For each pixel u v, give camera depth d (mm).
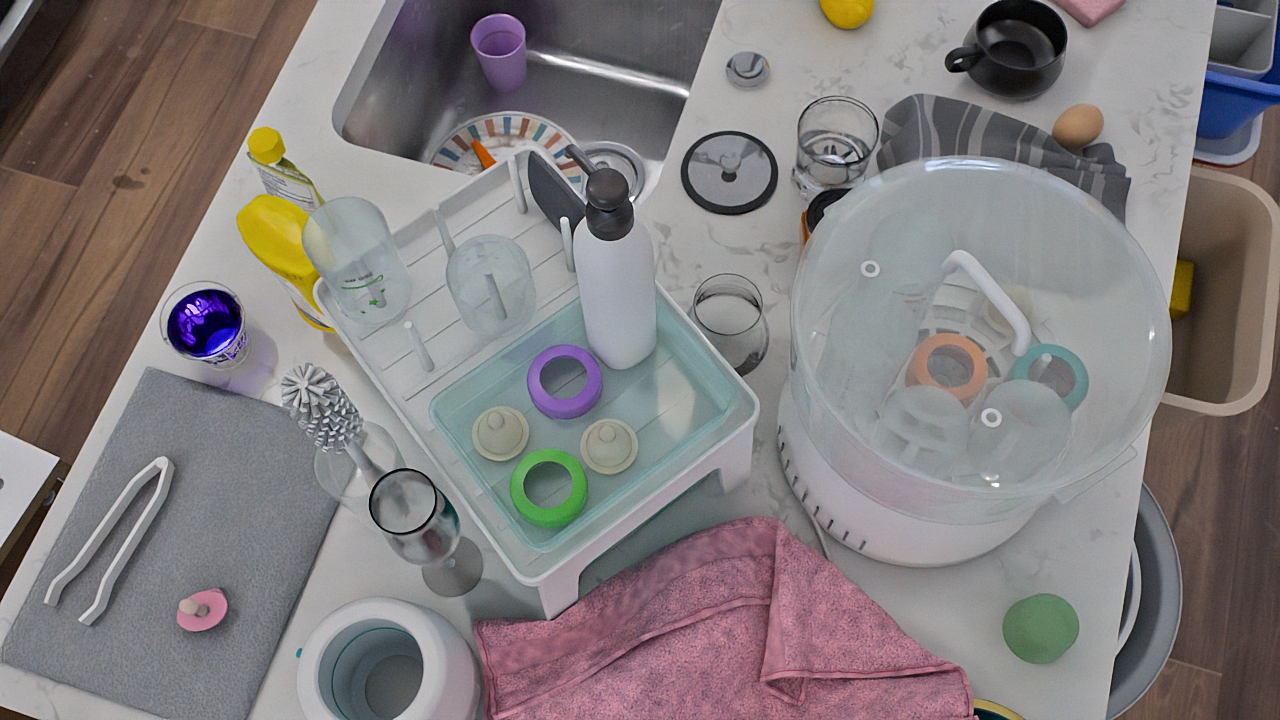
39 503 1252
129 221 2304
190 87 2429
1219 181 1314
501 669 1026
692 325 964
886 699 970
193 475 1110
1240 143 1639
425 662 913
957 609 1042
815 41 1295
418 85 1488
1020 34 1277
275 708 1027
